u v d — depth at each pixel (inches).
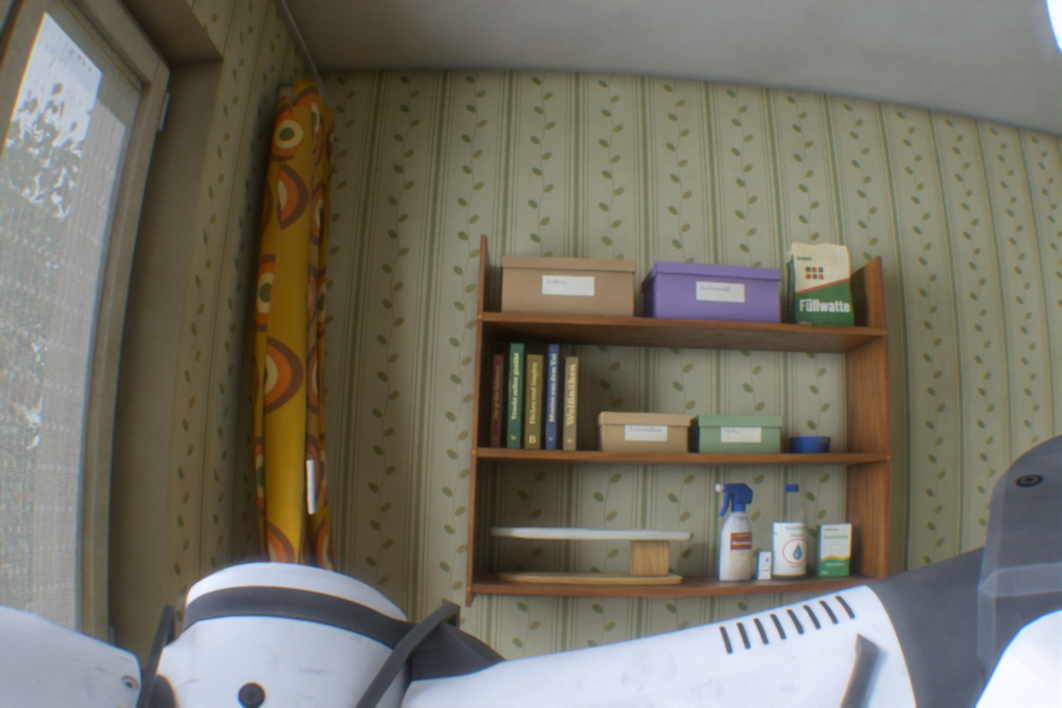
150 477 49.32
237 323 62.87
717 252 75.40
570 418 64.82
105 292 47.91
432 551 70.46
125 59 47.12
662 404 72.72
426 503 71.30
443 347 73.99
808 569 69.49
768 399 72.64
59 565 41.40
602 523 70.75
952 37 63.29
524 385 73.23
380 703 8.26
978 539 69.42
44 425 40.51
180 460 51.58
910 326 73.76
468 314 74.55
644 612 69.11
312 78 66.29
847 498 70.04
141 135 50.16
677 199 76.46
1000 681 4.05
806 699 6.96
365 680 8.27
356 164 77.62
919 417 72.00
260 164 66.12
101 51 43.95
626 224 76.02
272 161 63.48
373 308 74.78
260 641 8.02
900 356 73.20
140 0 45.97
